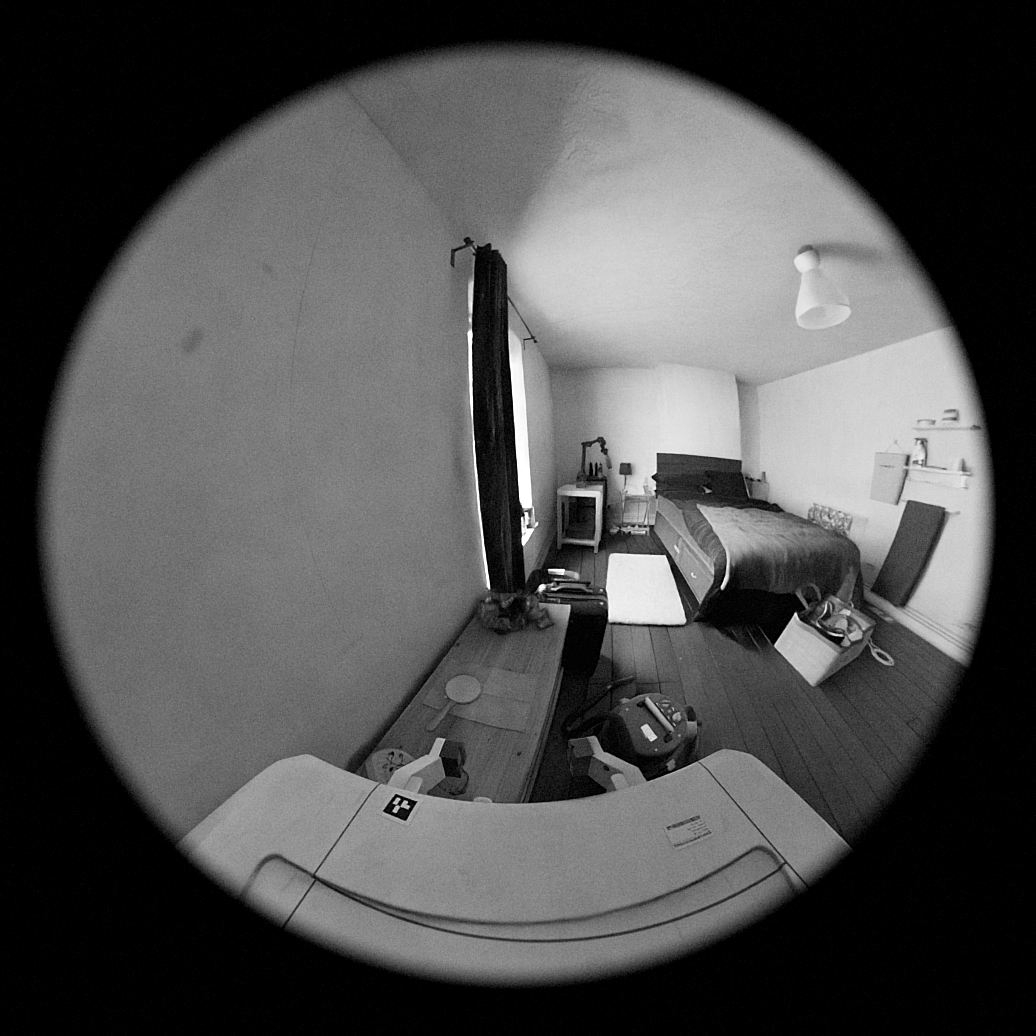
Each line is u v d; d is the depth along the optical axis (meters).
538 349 2.395
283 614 0.258
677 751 0.403
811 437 1.278
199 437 0.120
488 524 0.963
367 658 0.437
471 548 1.017
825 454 1.101
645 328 1.593
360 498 0.468
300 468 0.310
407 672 0.567
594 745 0.075
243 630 0.176
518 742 0.387
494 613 0.873
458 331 0.782
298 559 0.308
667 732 0.449
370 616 0.475
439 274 0.567
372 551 0.504
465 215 0.476
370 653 0.450
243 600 0.188
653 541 2.806
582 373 3.108
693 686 0.808
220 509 0.164
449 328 0.718
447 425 0.803
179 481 0.101
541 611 0.858
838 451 0.912
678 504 2.041
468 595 0.984
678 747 0.396
